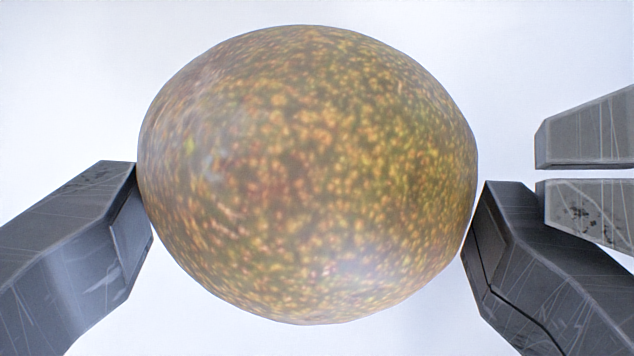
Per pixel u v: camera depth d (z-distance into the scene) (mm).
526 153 163
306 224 73
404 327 155
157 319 143
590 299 75
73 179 96
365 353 153
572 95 167
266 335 148
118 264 95
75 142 140
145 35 144
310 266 76
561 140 83
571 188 82
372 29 155
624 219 79
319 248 75
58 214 86
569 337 81
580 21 168
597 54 169
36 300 79
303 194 72
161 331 143
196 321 144
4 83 137
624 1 171
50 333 84
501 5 163
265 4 150
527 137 163
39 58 139
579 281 79
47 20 139
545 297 85
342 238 75
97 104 141
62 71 140
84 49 141
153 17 144
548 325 86
